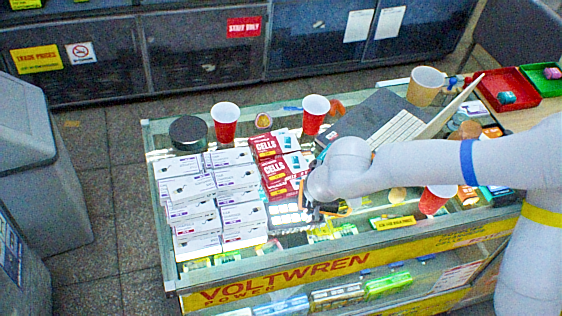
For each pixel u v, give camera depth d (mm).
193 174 1156
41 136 1590
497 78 1644
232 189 1150
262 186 1264
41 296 1725
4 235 1454
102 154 2413
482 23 2719
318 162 1025
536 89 1592
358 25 2702
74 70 2356
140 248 2098
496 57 2695
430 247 1334
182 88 2646
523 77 1612
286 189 1240
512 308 636
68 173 1839
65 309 1898
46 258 2030
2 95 1566
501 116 1527
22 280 1546
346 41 2771
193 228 1093
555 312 620
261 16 2418
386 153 712
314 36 2673
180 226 1094
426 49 2998
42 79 2343
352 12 2616
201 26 2364
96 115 2580
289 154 1286
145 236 2138
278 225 1169
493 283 1876
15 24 2093
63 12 2141
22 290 1526
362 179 731
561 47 2286
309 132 1394
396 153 700
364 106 1436
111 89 2514
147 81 2538
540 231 624
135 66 2441
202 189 1081
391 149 711
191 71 2569
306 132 1400
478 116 1502
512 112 1544
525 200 659
